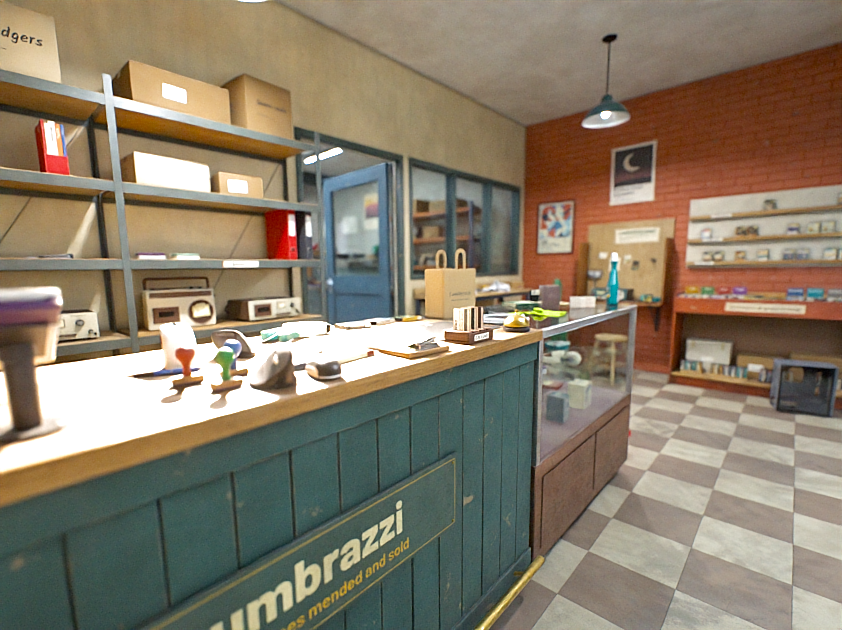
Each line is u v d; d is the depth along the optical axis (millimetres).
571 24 2989
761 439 2709
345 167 7065
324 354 949
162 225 2309
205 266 2115
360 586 848
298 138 2861
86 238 2068
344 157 6434
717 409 3281
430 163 3887
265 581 684
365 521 842
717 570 1558
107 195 2053
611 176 4531
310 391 704
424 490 977
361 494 843
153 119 2017
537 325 5324
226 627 640
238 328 2269
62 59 1946
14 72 1554
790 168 3567
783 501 2002
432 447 1003
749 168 3749
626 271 4520
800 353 3538
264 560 679
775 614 1359
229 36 2484
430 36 3115
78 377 819
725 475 2257
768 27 3068
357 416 805
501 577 1320
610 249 4606
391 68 3444
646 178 4306
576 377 3082
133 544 546
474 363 1092
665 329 4345
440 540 1062
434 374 971
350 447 810
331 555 784
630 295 4368
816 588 1465
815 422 2983
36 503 464
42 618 484
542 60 3505
